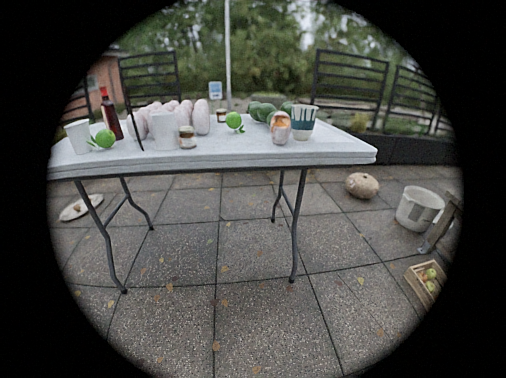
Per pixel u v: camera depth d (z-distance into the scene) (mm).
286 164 502
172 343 680
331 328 745
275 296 879
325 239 1207
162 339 688
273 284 935
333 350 666
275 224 1326
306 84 10369
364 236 1227
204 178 1907
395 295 855
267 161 490
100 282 880
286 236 1227
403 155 2238
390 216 1415
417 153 2247
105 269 953
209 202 1544
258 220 1360
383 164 2303
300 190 741
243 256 1083
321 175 2014
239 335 725
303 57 9819
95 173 443
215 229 1272
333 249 1135
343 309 816
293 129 550
